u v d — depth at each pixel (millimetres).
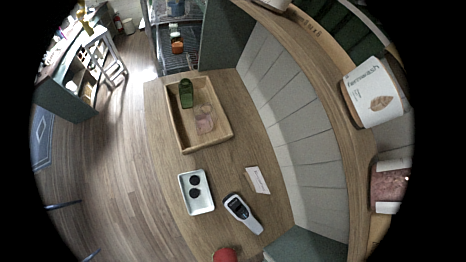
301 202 390
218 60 528
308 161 342
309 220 343
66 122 863
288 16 173
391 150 84
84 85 882
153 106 458
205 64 527
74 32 396
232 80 591
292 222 435
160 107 464
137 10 1306
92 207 730
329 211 250
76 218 560
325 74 96
